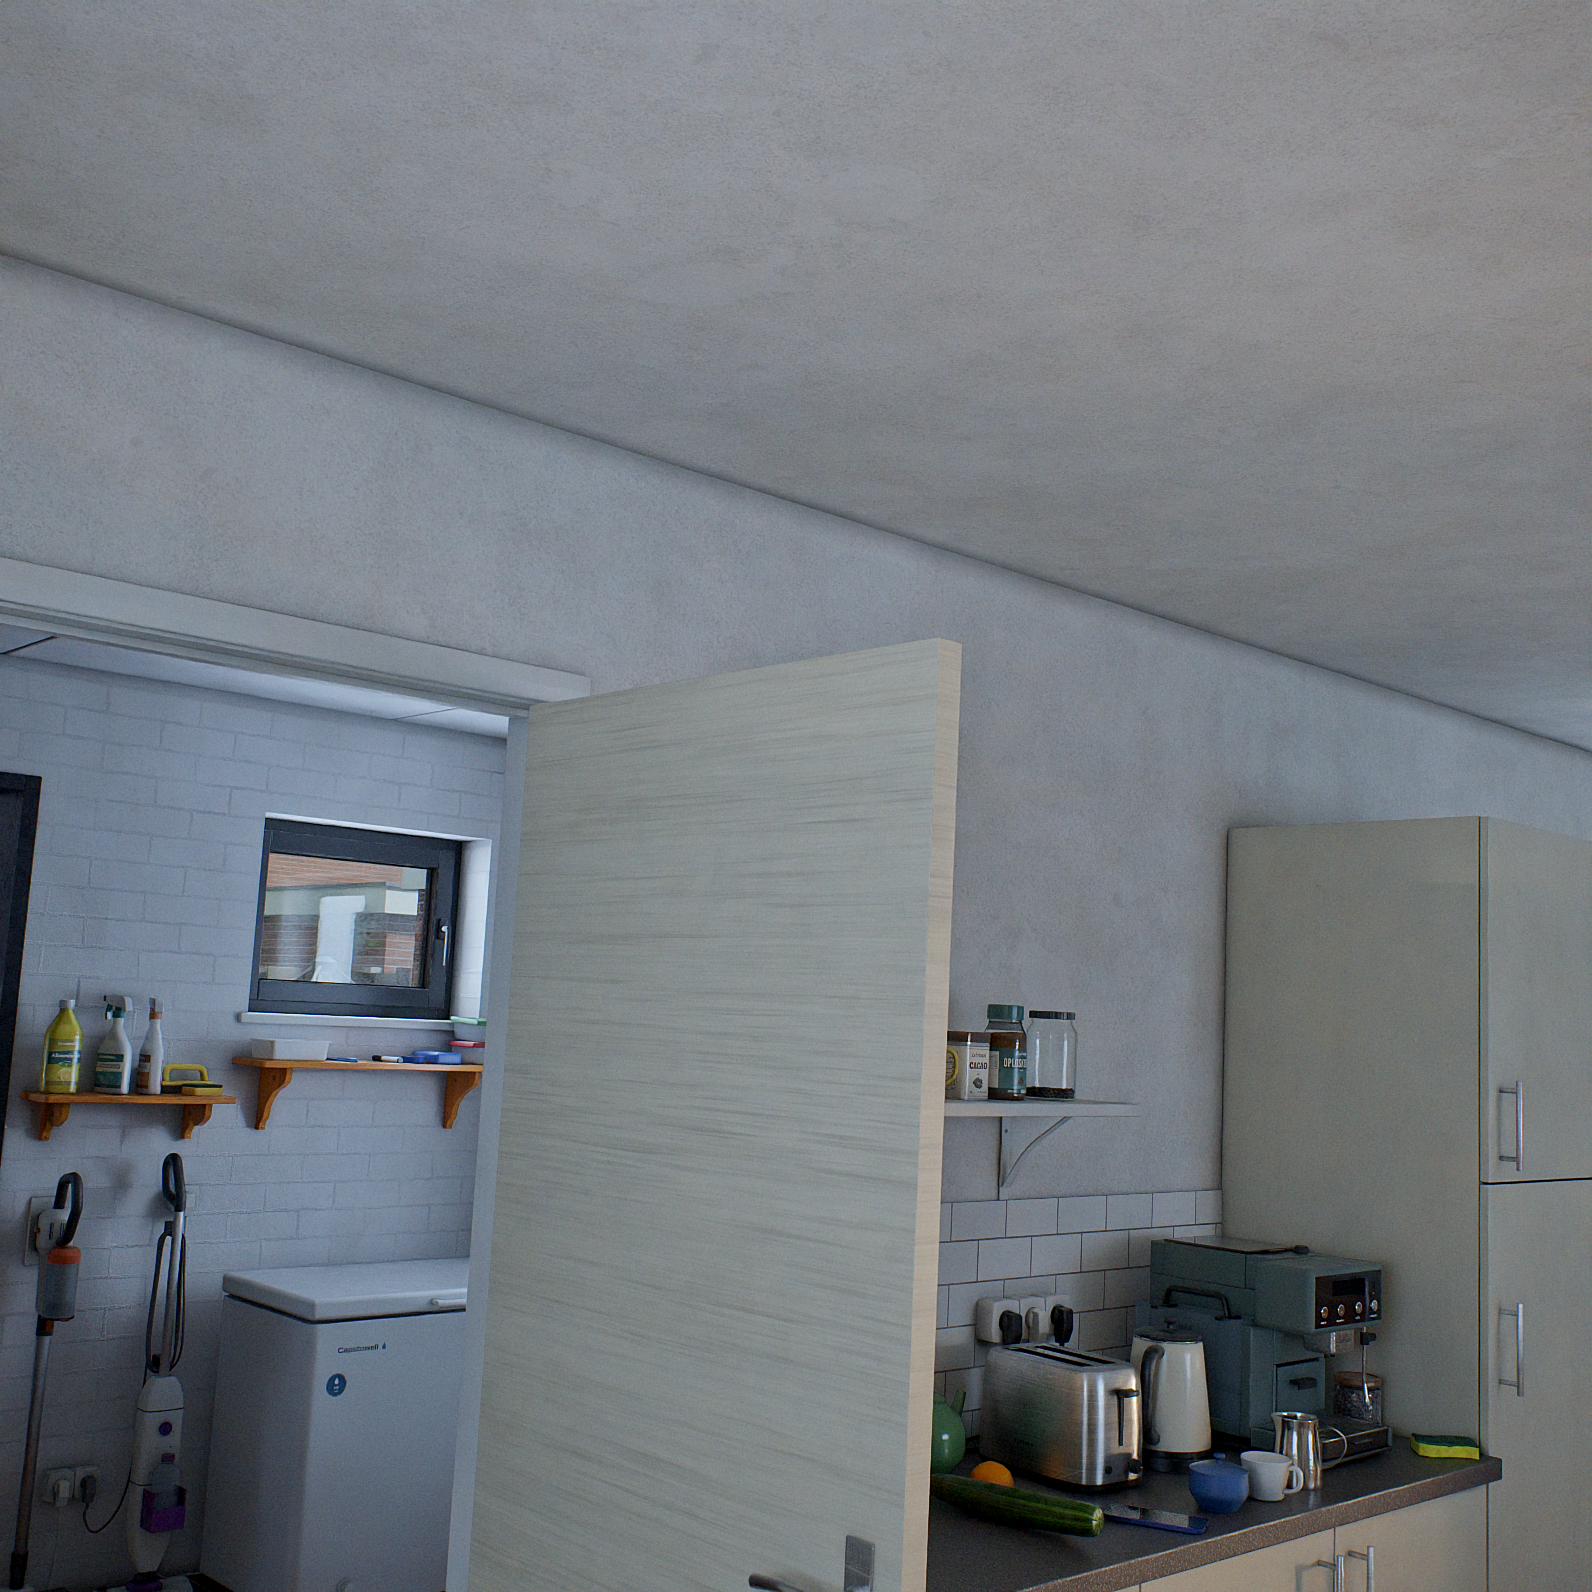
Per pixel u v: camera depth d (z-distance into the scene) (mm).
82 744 4993
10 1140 4796
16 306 2185
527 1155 2515
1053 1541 2588
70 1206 4892
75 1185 4698
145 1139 5045
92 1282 4920
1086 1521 2567
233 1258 5198
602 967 2441
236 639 2341
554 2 1571
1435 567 3263
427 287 2213
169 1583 4857
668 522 2865
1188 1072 3728
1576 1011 3654
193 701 5221
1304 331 2213
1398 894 3564
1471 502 2867
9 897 4844
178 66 1712
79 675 5000
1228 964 3834
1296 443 2627
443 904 5924
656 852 2385
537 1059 2527
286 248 2118
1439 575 3317
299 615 2416
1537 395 2388
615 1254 2342
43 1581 4783
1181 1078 3710
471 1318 2645
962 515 3083
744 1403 2126
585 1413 2346
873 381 2460
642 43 1630
